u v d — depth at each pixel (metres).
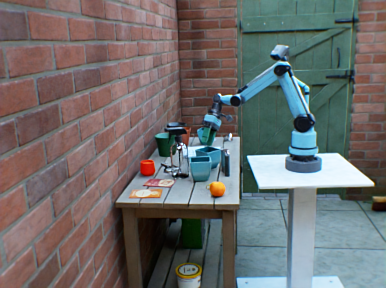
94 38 1.346
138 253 1.613
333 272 2.328
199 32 3.139
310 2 2.986
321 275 2.303
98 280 1.370
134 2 1.864
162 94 2.508
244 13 3.064
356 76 3.078
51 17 1.042
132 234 1.571
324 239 2.713
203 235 2.258
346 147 3.228
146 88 2.090
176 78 3.066
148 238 2.111
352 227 2.865
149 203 1.489
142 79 2.004
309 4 2.991
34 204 0.950
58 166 1.076
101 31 1.420
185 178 1.736
